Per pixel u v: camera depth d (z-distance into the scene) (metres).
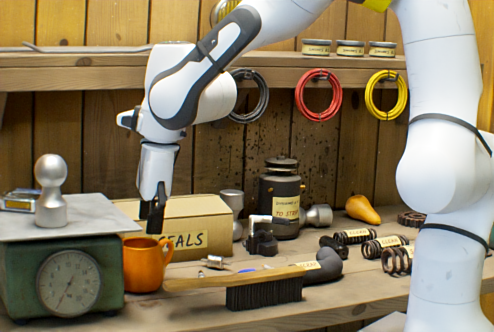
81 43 1.781
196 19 1.927
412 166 1.057
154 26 1.871
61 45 1.755
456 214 1.172
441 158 1.045
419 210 1.073
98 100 1.830
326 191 2.228
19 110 1.727
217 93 1.328
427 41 1.101
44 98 1.756
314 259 1.769
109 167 1.875
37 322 1.277
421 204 1.060
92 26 1.788
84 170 1.841
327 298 1.524
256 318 1.398
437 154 1.048
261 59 1.792
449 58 1.095
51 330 1.252
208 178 2.024
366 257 1.790
